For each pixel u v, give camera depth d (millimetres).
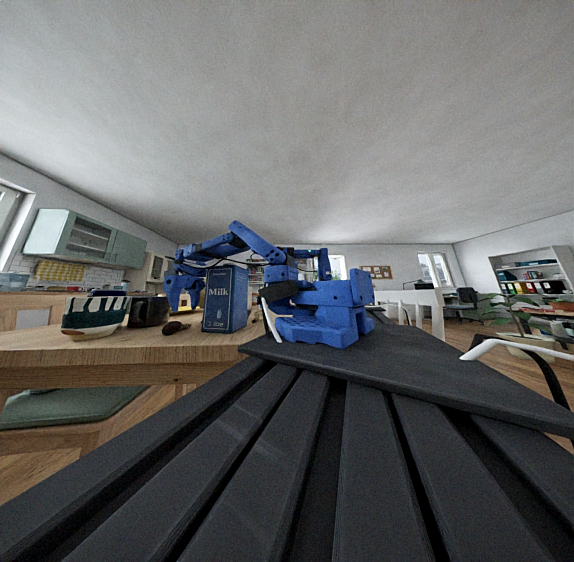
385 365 77
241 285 314
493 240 3294
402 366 75
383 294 687
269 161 1463
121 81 904
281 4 670
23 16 690
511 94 987
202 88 939
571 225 2429
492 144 1322
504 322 1337
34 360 196
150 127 1153
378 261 3866
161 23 713
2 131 1168
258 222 2708
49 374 236
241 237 217
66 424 340
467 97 999
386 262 3866
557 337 1410
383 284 3718
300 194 1957
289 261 190
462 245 3837
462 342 1708
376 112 1076
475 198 2089
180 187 1801
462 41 775
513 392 55
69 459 536
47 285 1599
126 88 935
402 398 58
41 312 1207
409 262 3887
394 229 3086
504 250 3139
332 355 90
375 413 51
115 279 2285
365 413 51
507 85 944
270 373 78
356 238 3570
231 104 1020
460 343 1676
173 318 444
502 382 61
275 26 725
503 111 1080
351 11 689
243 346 107
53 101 992
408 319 343
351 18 706
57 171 1548
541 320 2535
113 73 871
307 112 1071
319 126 1162
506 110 1074
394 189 1885
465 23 723
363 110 1063
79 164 1469
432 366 75
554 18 713
